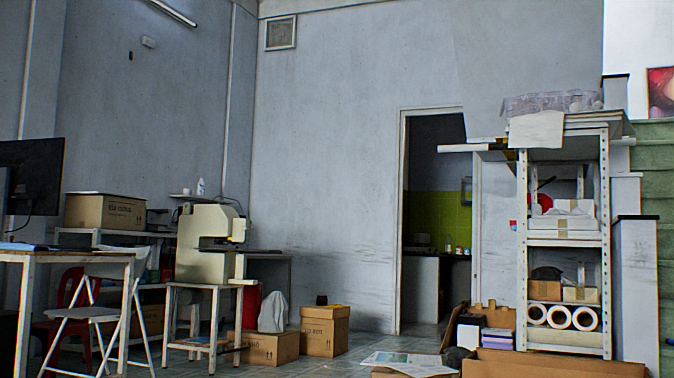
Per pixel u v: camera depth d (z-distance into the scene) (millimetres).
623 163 3653
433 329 6039
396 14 5930
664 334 2762
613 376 2086
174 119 5236
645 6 5000
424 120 8174
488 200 5341
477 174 5427
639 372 2311
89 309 3083
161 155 5065
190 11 5469
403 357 3228
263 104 6442
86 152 4277
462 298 7669
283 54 6416
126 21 4675
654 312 2479
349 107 6017
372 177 5824
